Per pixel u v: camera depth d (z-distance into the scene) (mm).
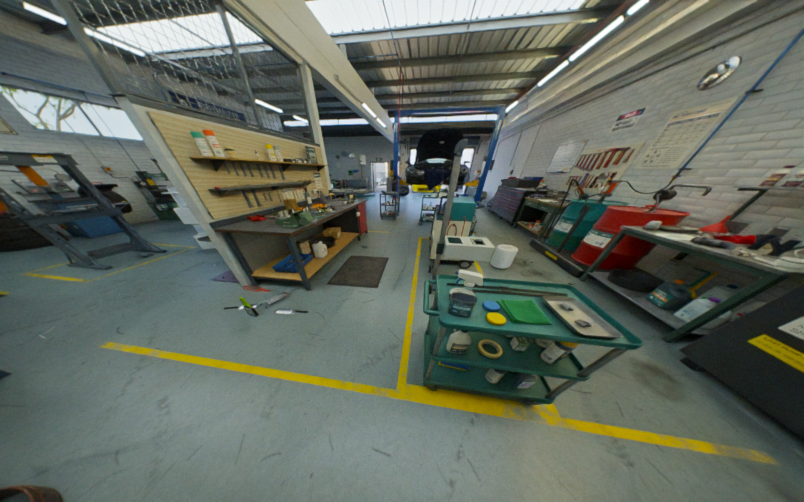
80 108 3830
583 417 1020
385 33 3403
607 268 2279
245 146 1899
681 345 1451
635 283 1815
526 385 995
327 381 1187
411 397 1105
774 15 1618
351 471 831
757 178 1603
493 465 850
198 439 927
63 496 763
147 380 1186
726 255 1224
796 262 1033
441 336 781
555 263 2749
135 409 1042
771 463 861
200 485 792
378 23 3224
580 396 1115
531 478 815
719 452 894
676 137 2164
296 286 2166
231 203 1830
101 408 1046
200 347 1410
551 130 4491
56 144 3577
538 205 3644
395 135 6439
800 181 1344
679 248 1462
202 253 3016
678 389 1155
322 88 5578
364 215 3528
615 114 2940
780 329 981
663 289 1628
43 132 3444
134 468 836
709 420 1010
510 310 789
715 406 1071
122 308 1804
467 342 857
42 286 2137
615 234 2111
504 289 947
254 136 1982
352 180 11452
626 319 1706
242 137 1858
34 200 3318
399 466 846
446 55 4088
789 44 1489
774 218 1503
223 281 2255
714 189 1835
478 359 894
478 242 1839
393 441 924
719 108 1862
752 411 1050
